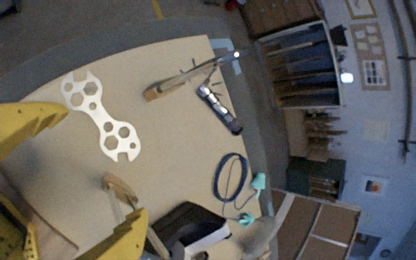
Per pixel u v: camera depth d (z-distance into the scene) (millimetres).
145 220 70
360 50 1139
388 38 751
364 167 1675
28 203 110
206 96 237
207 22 245
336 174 1777
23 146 110
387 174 1354
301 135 2116
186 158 241
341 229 828
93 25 767
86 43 144
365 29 943
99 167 170
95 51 153
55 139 135
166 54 208
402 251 921
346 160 1906
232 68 287
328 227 911
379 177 1470
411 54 563
